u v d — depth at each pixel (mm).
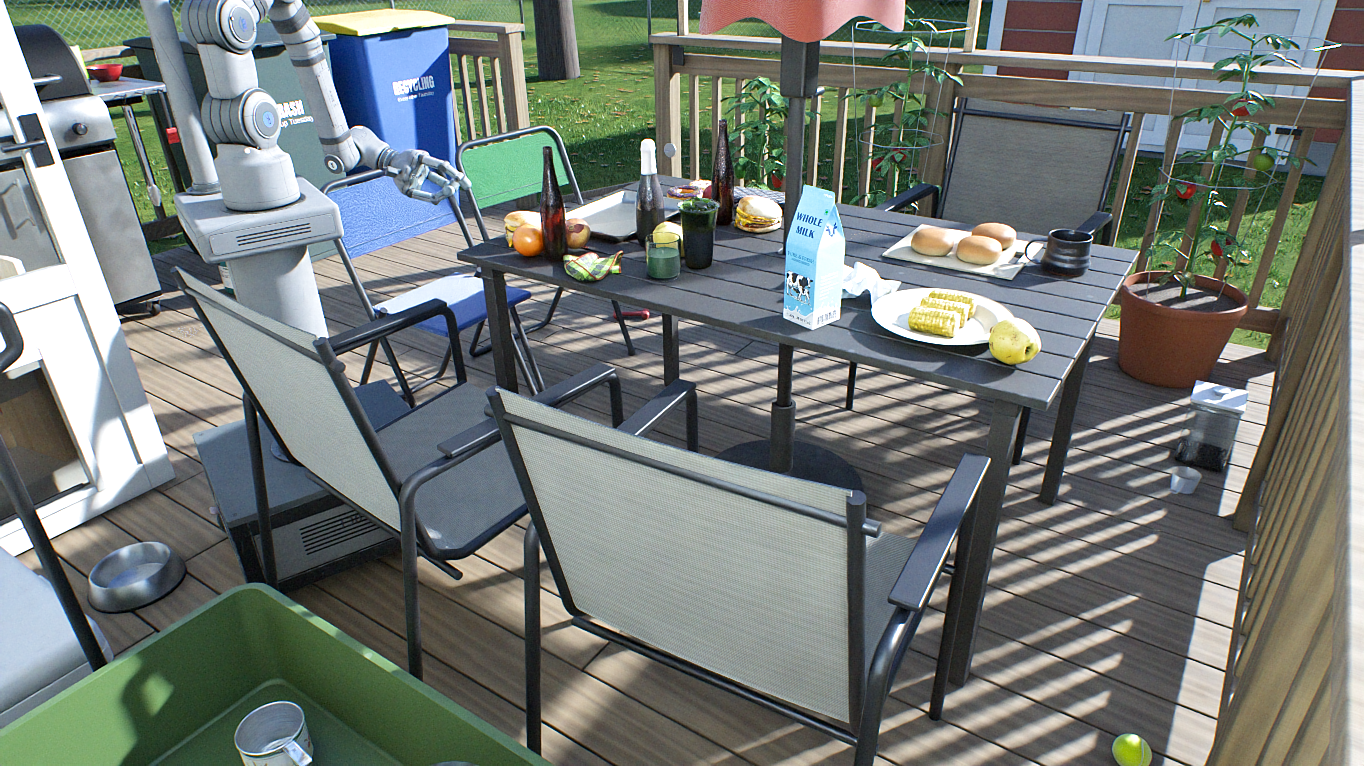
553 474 1169
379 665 1342
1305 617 1113
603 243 2158
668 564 1164
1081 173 2623
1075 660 1870
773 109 3554
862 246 2098
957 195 2861
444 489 1789
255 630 1540
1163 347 2844
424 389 3023
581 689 1828
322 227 1859
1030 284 1863
